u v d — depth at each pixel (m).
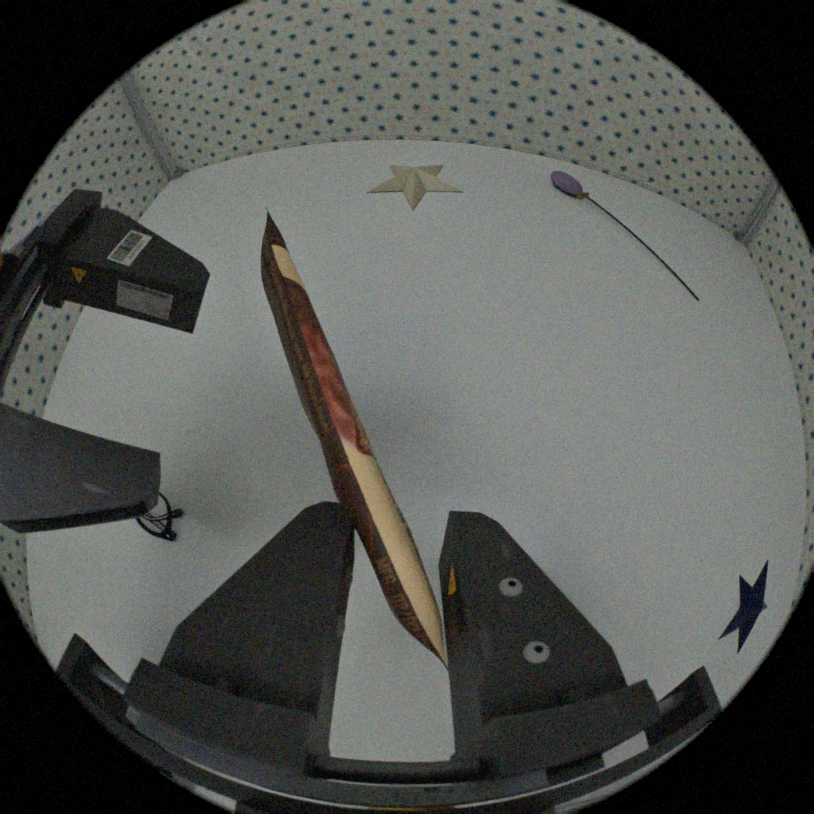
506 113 0.386
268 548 0.084
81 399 0.344
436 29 0.249
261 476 0.295
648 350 0.314
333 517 0.100
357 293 0.355
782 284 0.287
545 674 0.052
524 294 0.343
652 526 0.254
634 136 0.334
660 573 0.237
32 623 0.204
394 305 0.346
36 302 0.067
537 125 0.391
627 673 0.205
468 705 0.053
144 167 0.433
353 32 0.261
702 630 0.203
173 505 0.289
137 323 0.375
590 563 0.251
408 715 0.214
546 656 0.056
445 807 0.149
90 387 0.349
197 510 0.286
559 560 0.255
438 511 0.277
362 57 0.313
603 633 0.226
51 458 0.054
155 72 0.235
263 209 0.426
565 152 0.425
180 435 0.314
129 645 0.230
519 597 0.075
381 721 0.212
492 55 0.282
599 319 0.329
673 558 0.240
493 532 0.099
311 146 0.490
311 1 0.183
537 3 0.151
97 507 0.060
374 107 0.413
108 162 0.327
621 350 0.316
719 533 0.239
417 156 0.449
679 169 0.345
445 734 0.204
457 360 0.321
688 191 0.377
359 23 0.242
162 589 0.258
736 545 0.229
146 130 0.371
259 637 0.057
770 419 0.270
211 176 0.497
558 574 0.251
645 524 0.256
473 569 0.084
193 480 0.297
